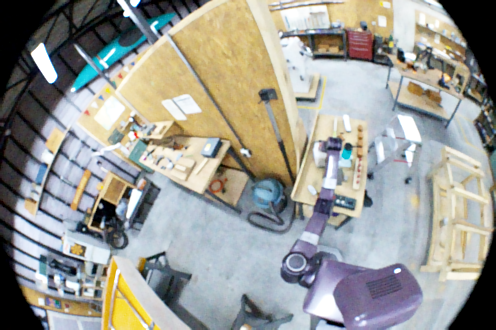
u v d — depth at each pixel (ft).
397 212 3.909
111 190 8.430
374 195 4.698
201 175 4.628
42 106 2.924
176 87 3.421
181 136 6.411
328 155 2.063
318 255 3.987
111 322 2.792
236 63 2.208
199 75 2.772
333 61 10.151
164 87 3.587
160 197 9.511
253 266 5.311
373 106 6.517
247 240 5.972
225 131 4.563
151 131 5.379
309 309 0.966
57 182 5.249
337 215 4.166
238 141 4.790
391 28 4.842
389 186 4.515
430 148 3.897
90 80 5.912
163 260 6.899
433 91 3.670
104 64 5.513
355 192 2.835
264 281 4.842
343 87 8.123
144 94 4.342
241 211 6.760
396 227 3.687
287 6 8.038
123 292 3.587
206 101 3.552
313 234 1.709
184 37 1.915
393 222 3.839
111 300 3.430
